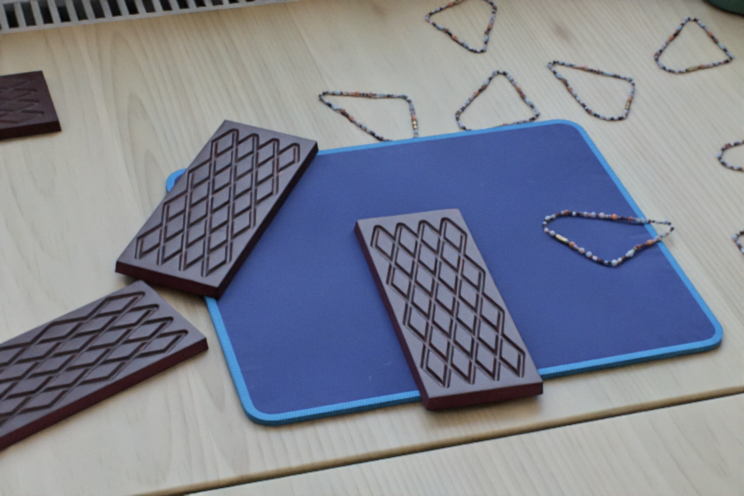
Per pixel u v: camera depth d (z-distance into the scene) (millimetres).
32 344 928
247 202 1027
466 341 936
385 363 931
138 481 860
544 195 1061
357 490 862
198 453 877
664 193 1076
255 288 977
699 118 1146
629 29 1234
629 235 1032
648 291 990
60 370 912
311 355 934
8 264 991
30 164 1071
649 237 1031
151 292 964
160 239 997
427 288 970
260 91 1148
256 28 1213
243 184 1042
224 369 928
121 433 886
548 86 1169
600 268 1005
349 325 955
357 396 910
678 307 980
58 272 988
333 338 946
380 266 984
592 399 922
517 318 966
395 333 951
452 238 1008
